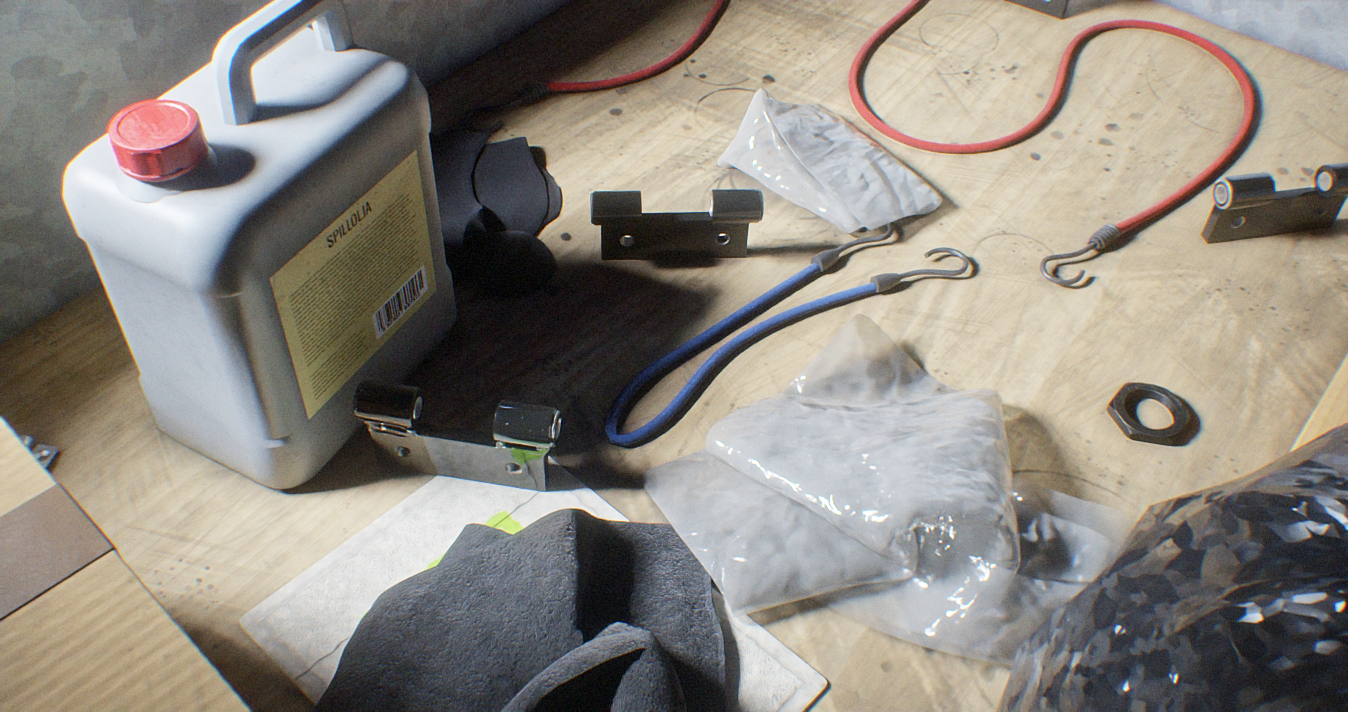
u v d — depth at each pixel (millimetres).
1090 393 846
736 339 860
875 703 679
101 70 812
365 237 725
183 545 737
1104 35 1166
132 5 808
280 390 707
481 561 699
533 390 832
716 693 670
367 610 707
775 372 850
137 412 808
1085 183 1008
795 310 882
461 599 684
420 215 771
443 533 746
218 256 625
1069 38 1160
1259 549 471
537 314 883
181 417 754
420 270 795
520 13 1129
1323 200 951
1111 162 1028
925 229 961
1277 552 465
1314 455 508
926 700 681
